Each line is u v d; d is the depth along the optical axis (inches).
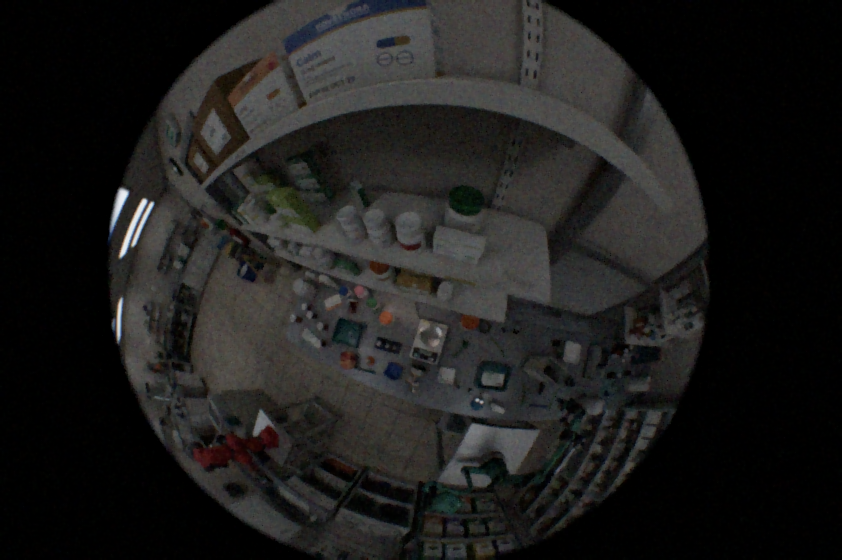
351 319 35.48
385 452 44.36
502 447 19.28
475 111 7.23
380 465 40.94
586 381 20.64
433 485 10.90
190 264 75.75
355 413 53.47
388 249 13.07
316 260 23.29
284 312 76.33
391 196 15.64
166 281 50.20
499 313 18.79
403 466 40.37
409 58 2.19
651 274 6.91
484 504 17.41
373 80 2.95
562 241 12.05
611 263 10.39
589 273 13.94
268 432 22.94
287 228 16.12
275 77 2.19
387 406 54.36
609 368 19.23
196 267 83.83
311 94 3.24
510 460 16.94
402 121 9.38
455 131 9.08
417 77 2.76
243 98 2.47
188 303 79.96
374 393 57.18
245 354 66.99
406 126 9.71
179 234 63.07
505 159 9.17
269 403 50.73
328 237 14.46
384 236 11.98
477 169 11.31
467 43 3.06
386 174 14.66
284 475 17.82
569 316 25.53
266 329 73.06
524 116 2.30
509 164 9.36
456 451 20.84
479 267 11.58
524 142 7.39
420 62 2.28
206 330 76.67
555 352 26.23
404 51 1.97
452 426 41.08
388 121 9.57
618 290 12.77
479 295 20.08
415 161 12.52
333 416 49.28
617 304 14.91
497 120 7.21
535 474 7.20
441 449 30.02
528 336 29.11
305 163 11.78
